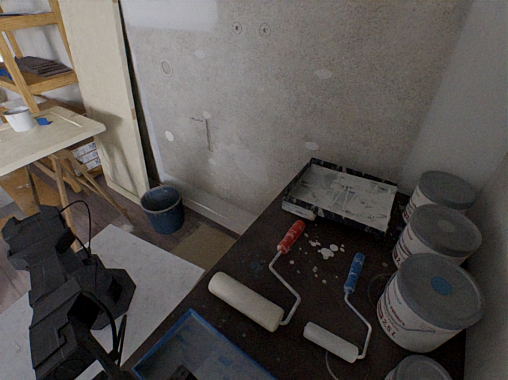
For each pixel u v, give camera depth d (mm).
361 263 649
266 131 1168
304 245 724
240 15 931
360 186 861
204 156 1534
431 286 457
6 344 645
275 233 758
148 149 1872
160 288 799
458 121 733
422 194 706
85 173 1371
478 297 436
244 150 1316
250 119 1182
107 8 1216
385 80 787
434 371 406
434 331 417
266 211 832
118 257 888
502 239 556
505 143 692
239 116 1209
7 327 681
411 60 719
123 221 1865
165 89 1399
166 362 485
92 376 601
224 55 1068
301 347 513
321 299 596
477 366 447
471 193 673
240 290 558
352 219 737
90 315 295
